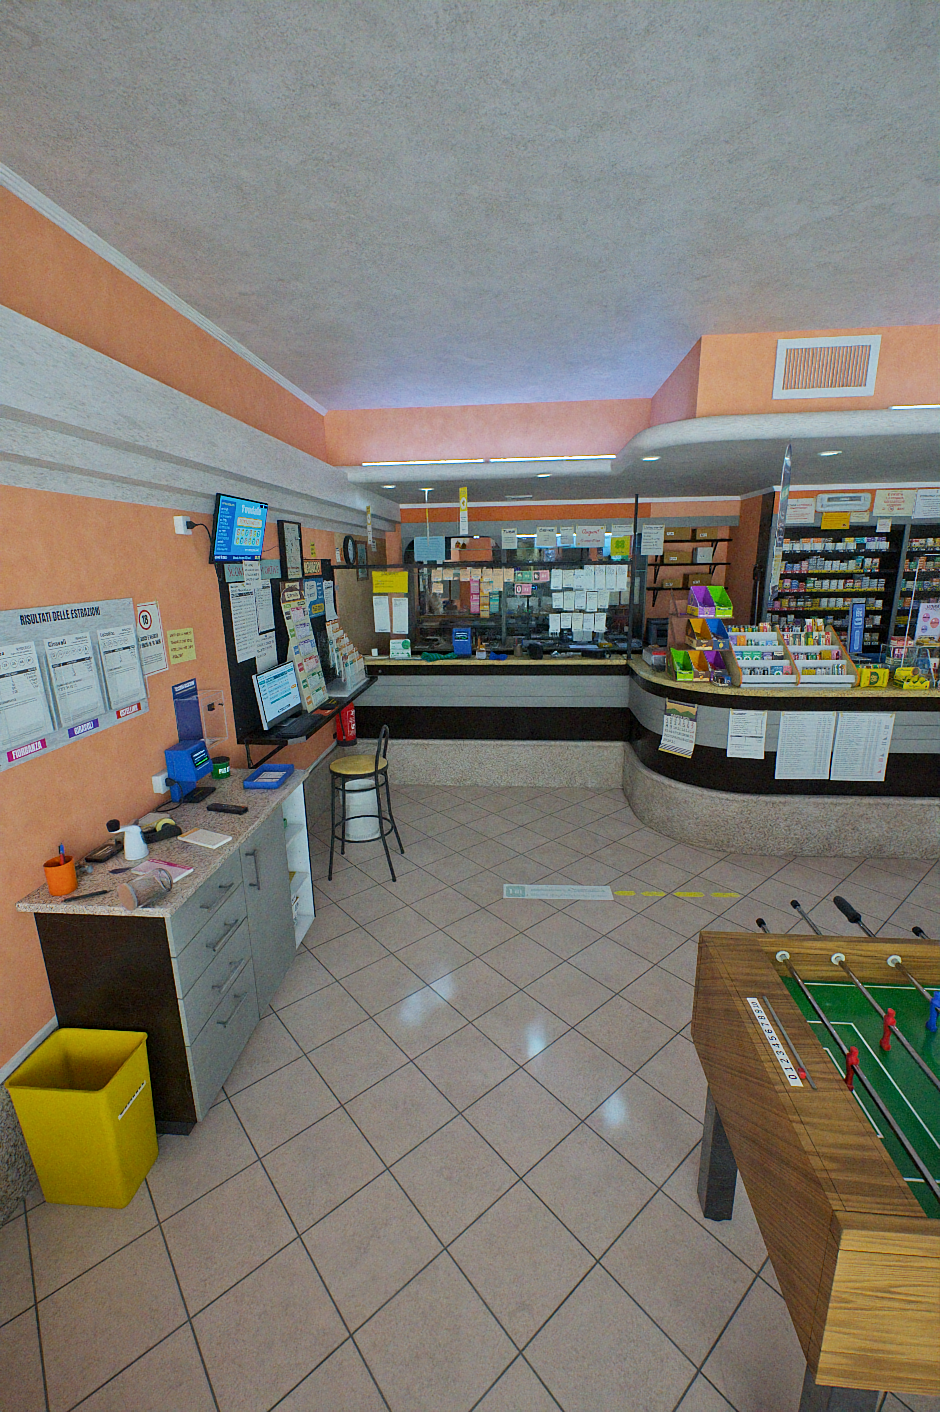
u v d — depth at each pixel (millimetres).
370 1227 1756
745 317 2958
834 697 3602
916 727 3613
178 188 1866
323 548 4670
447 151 1718
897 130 1663
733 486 5229
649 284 2581
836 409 3223
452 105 1544
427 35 1336
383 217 2043
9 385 1525
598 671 4816
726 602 3863
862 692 3562
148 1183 1891
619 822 4401
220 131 1623
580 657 4917
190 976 1926
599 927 3158
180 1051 1932
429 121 1599
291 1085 2236
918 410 2962
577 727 4970
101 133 1623
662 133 1659
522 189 1901
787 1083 1164
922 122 1633
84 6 1253
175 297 2611
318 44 1355
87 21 1288
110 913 1809
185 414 2321
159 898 1844
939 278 2570
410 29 1321
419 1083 2236
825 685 3677
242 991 2288
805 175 1854
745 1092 1304
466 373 3776
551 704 4927
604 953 2951
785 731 3686
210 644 2980
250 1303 1580
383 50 1374
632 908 3324
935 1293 925
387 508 5814
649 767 4297
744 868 3727
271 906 2550
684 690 3875
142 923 1822
